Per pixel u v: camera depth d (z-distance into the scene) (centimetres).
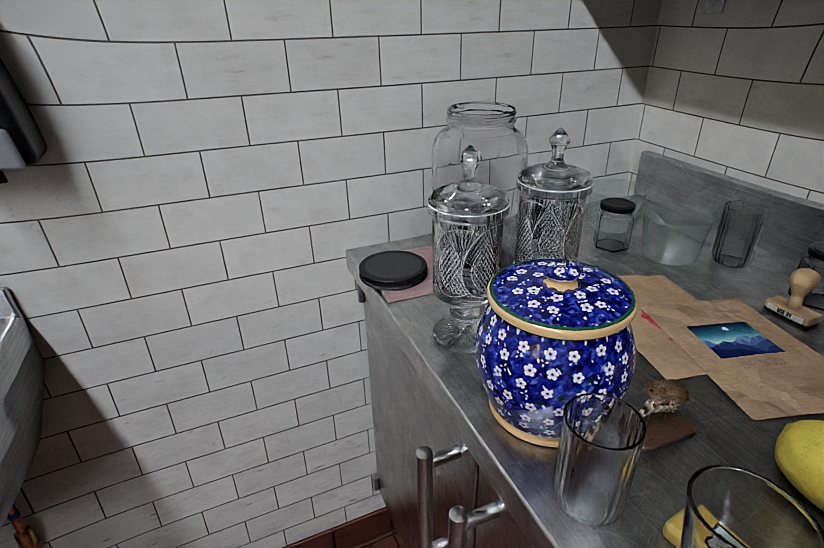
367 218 99.5
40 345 85.1
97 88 73.3
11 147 64.3
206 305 93.7
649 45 109.7
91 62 71.9
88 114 74.1
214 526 117.3
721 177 98.9
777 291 80.9
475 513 59.2
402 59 89.1
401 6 85.3
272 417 110.8
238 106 81.6
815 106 85.2
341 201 95.7
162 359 94.7
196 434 104.7
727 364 64.6
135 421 97.8
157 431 100.7
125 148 77.7
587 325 45.7
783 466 47.7
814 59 84.5
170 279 88.9
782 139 90.2
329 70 84.9
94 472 99.0
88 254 81.9
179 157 81.2
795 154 88.9
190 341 95.4
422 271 83.2
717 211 101.0
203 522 115.5
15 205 75.6
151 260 86.2
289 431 114.5
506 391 50.0
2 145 63.9
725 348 67.5
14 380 75.5
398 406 92.5
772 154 92.1
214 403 103.3
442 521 81.8
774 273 86.1
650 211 110.6
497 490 52.5
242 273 93.9
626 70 110.1
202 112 79.8
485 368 51.8
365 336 111.8
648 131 115.7
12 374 74.8
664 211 110.5
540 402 48.3
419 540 72.8
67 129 73.9
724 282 83.5
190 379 98.8
